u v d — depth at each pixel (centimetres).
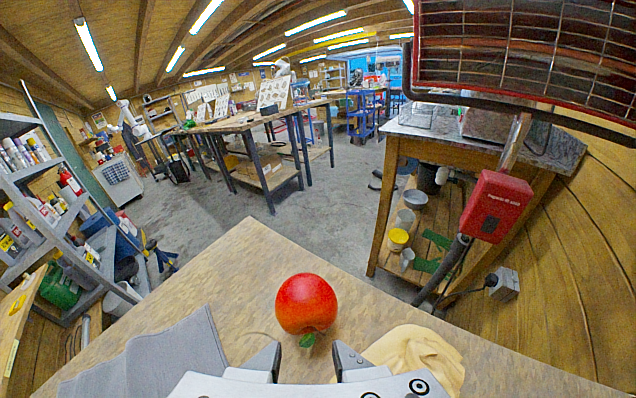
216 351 13.8
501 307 33.3
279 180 165.7
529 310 22.5
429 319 13.9
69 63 97.2
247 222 31.3
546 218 26.4
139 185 258.5
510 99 24.7
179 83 405.0
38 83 83.6
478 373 8.6
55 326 37.9
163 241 158.3
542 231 26.9
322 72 687.4
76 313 47.5
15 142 33.6
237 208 186.1
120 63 171.7
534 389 5.4
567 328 11.6
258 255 24.8
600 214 11.2
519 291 28.4
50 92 114.9
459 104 20.5
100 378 9.5
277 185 159.4
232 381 5.1
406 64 22.2
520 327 22.8
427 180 120.1
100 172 200.2
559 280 17.4
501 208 19.2
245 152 261.1
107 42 109.8
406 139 47.8
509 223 19.1
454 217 102.9
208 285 21.4
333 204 165.9
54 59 75.2
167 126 423.8
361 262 111.0
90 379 9.1
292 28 239.7
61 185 96.8
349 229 137.0
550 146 25.9
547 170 23.6
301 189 192.0
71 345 35.6
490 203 20.3
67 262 46.9
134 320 17.0
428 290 44.8
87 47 77.8
